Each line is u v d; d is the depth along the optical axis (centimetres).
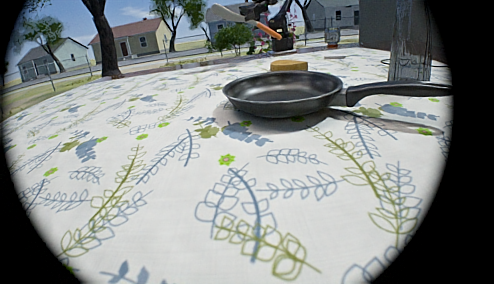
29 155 29.0
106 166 23.8
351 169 17.5
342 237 11.7
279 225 13.5
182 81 69.5
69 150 29.2
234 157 22.2
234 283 10.2
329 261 10.4
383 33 269.5
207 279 10.6
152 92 59.6
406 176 15.1
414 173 15.1
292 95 37.9
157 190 18.7
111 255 12.4
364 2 299.0
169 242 13.3
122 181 20.6
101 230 14.6
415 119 23.4
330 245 11.4
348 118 26.9
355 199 14.3
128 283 10.5
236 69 77.6
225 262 11.5
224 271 11.0
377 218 12.3
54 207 17.2
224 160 21.9
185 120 34.7
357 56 70.9
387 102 29.7
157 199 17.5
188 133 29.6
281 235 12.7
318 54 86.3
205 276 10.8
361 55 72.0
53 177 22.4
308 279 9.7
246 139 25.6
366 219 12.5
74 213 16.5
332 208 14.0
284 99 36.2
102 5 616.3
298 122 28.0
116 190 19.3
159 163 23.1
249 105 28.4
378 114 26.5
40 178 22.3
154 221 15.2
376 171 16.6
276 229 13.2
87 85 100.1
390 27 252.6
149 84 73.3
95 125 38.7
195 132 29.6
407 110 26.1
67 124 42.0
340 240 11.5
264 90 42.6
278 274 10.4
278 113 27.3
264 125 28.7
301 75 41.0
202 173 20.3
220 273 10.9
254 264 11.2
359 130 23.5
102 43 681.7
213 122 32.2
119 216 15.9
